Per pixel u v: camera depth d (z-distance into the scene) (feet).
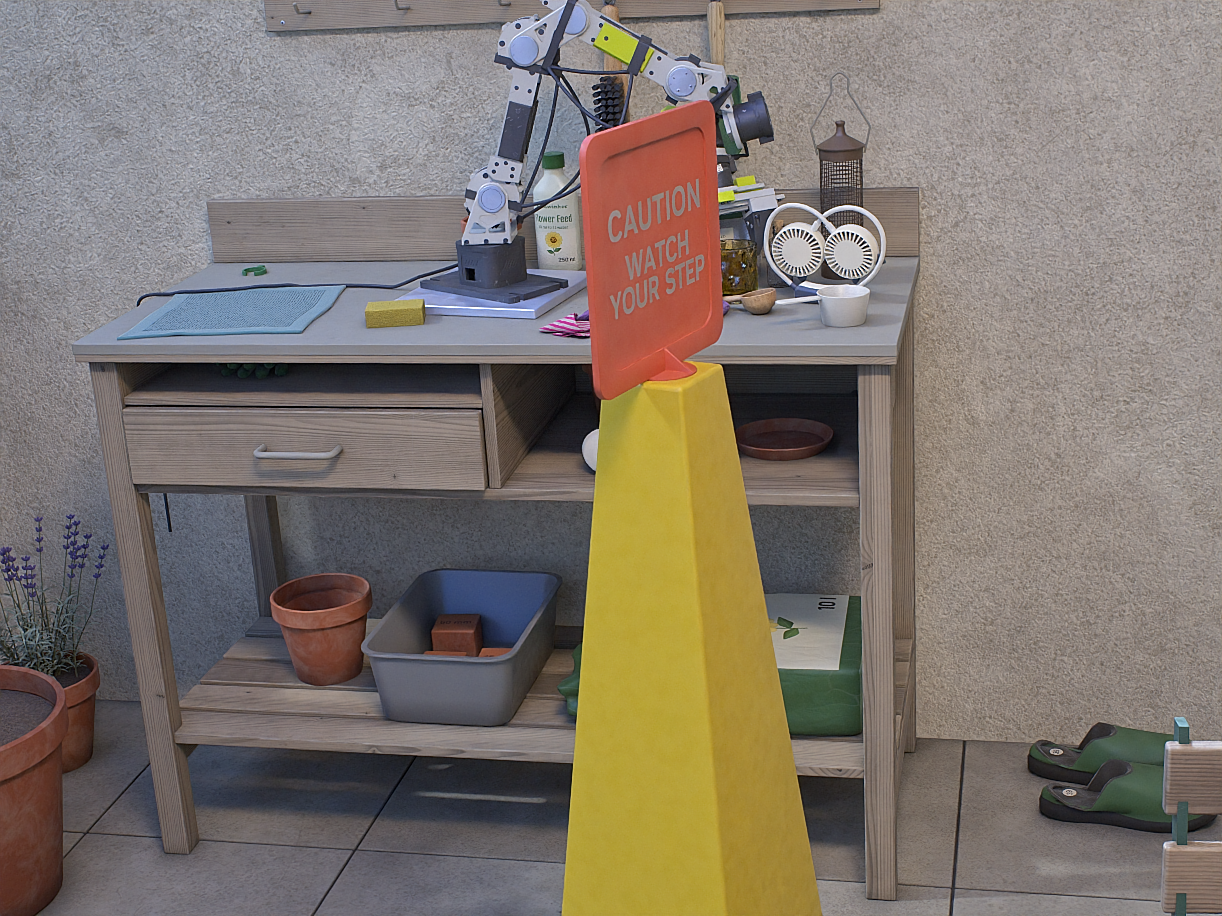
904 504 10.203
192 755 11.186
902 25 9.578
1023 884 9.331
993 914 9.094
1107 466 10.111
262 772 10.928
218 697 10.267
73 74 10.638
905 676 10.014
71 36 10.564
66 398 11.344
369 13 10.092
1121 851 9.568
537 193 9.870
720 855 6.287
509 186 9.239
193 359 9.012
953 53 9.570
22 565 11.811
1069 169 9.638
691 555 6.087
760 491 8.754
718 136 9.117
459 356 8.712
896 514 10.232
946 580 10.524
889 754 8.991
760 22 9.725
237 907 9.556
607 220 5.742
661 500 6.101
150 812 10.552
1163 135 9.484
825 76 9.745
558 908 9.368
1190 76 9.363
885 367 8.363
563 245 9.911
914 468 10.261
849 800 10.221
